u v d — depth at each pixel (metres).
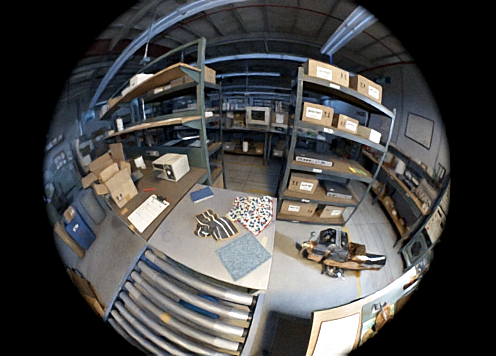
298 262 1.080
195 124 0.815
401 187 0.904
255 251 0.471
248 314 0.234
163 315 0.156
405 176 0.941
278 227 1.539
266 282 0.349
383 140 1.688
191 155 1.065
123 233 1.082
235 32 1.658
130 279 0.251
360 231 1.268
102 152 3.023
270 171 2.860
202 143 0.973
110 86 1.990
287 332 0.314
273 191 2.219
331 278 0.813
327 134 5.924
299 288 0.807
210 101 8.132
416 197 0.500
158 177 0.944
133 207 0.601
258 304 0.273
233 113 3.317
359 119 2.881
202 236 0.522
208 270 0.383
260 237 0.540
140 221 0.519
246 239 0.524
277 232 1.469
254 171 2.836
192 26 1.099
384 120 1.623
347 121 0.844
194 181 0.920
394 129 1.303
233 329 0.173
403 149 1.081
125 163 0.664
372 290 0.406
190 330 0.137
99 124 2.438
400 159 1.211
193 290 0.768
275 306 0.669
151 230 0.493
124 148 1.332
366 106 0.845
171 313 0.465
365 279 0.602
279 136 6.153
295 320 0.281
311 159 1.143
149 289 0.232
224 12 0.809
